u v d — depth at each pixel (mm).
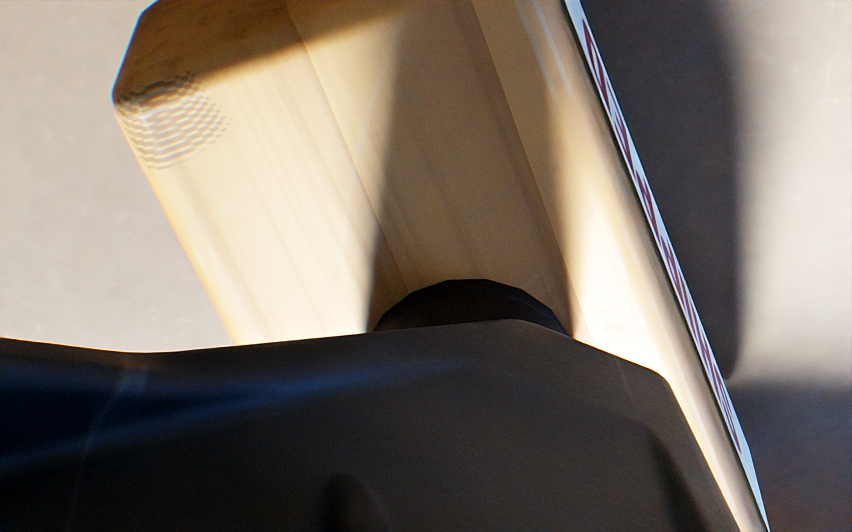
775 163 178
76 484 79
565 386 113
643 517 104
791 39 172
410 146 144
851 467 198
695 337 163
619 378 120
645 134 174
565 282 152
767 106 175
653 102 173
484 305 148
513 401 108
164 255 172
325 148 143
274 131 141
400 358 104
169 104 139
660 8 168
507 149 145
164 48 141
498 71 142
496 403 107
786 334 188
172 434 86
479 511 95
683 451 113
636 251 153
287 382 94
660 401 119
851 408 194
